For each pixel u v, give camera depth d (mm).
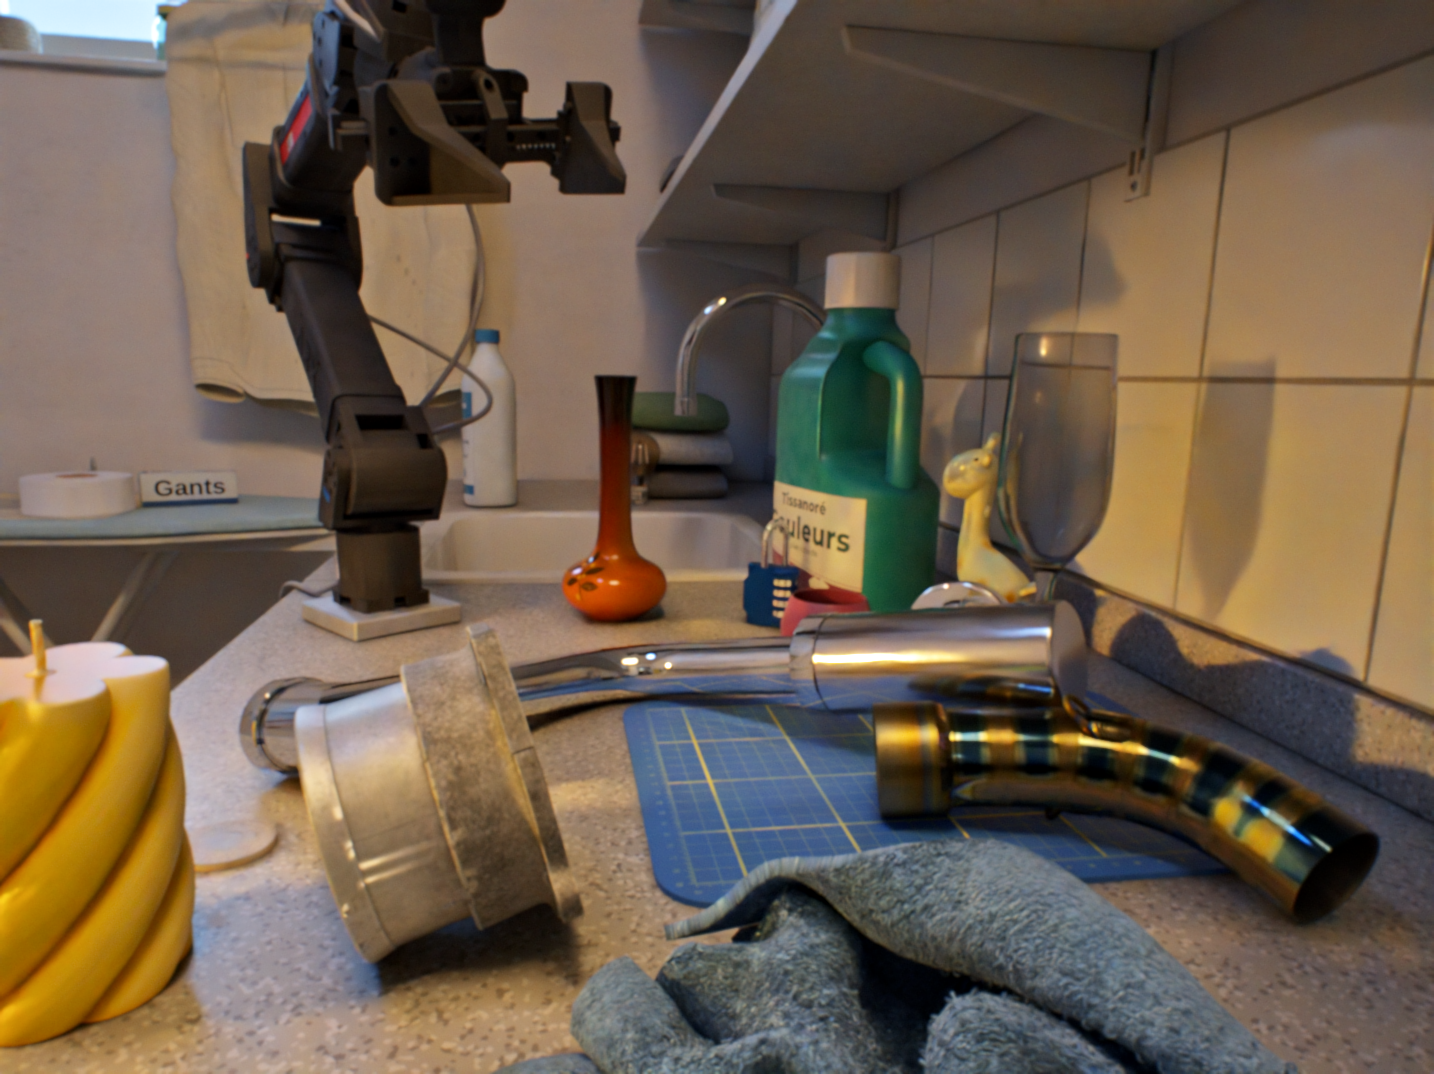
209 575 1659
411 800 280
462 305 1522
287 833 394
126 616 1495
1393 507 457
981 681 425
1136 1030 186
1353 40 484
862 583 692
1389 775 449
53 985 267
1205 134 587
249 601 1678
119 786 273
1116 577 678
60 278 1537
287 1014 284
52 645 1466
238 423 1621
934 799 392
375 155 480
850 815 416
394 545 696
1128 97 629
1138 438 651
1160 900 358
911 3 555
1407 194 445
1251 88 554
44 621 1628
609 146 512
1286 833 336
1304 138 506
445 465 703
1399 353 450
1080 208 721
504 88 530
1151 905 355
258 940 320
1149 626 629
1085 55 619
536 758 281
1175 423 612
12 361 1548
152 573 1490
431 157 491
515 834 285
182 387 1597
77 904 268
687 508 1390
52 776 259
